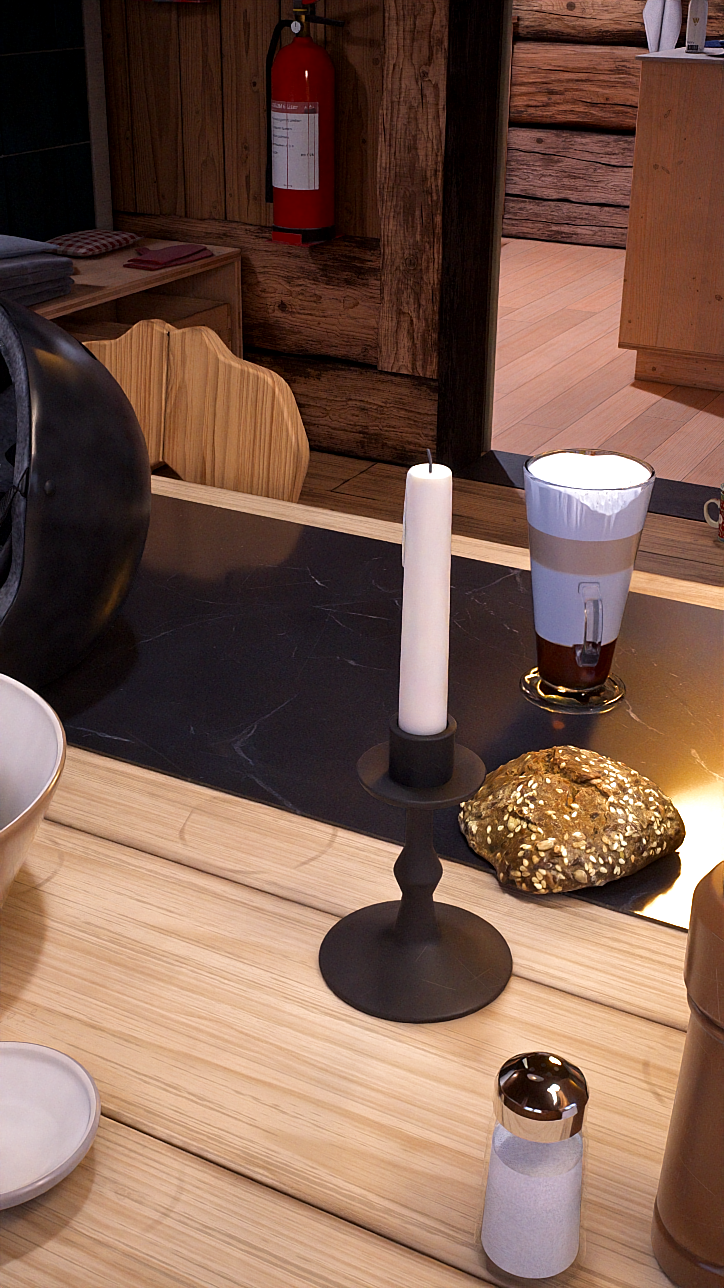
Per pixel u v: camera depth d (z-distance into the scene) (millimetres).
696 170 4146
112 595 914
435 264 3505
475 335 3635
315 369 3783
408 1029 672
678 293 4299
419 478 606
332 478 3666
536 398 4313
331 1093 635
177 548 1190
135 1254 557
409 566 624
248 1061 652
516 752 896
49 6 3509
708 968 488
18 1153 592
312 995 693
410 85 3372
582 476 884
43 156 3600
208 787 862
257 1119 621
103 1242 562
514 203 6538
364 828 818
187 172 3740
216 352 1335
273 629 1052
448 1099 632
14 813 751
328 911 755
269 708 945
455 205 3421
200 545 1196
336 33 3412
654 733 918
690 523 3399
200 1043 663
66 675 985
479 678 985
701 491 3584
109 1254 557
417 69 3348
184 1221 571
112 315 3904
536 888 755
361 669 996
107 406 886
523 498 3543
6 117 3461
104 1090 636
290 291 3732
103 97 3745
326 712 940
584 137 6283
